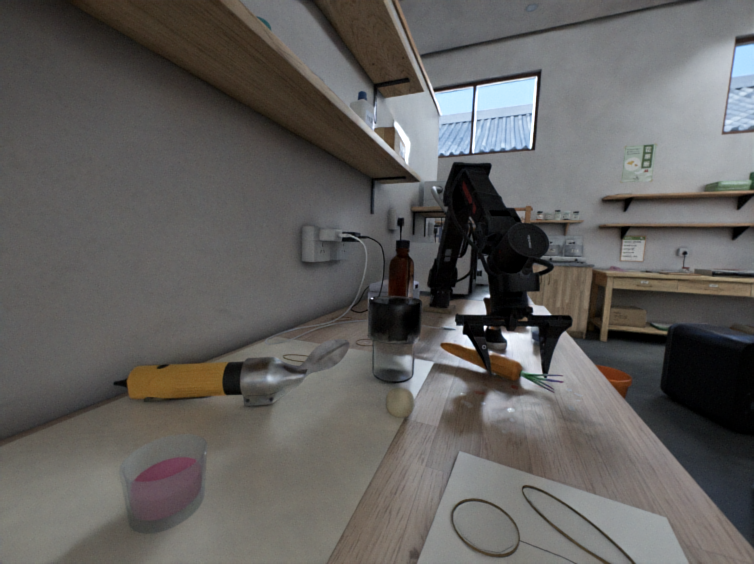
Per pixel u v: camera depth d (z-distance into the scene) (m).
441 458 0.296
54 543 0.203
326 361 0.391
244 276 0.602
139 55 0.406
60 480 0.256
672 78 3.522
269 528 0.217
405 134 1.520
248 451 0.297
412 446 0.313
